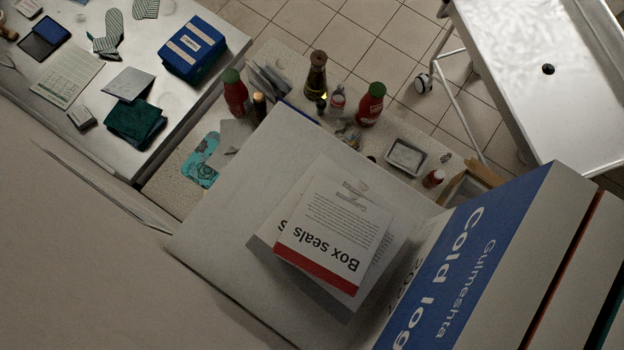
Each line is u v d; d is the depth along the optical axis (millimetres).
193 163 1311
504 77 1632
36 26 1363
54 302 152
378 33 2468
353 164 501
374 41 2454
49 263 186
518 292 222
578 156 1553
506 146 2303
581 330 218
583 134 1578
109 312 180
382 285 463
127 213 563
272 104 1380
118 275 244
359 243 363
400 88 2376
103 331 158
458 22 1642
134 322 189
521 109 1597
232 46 1389
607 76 1653
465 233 316
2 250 165
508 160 2281
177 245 466
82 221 318
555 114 1597
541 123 1584
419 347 256
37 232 217
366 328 424
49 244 212
